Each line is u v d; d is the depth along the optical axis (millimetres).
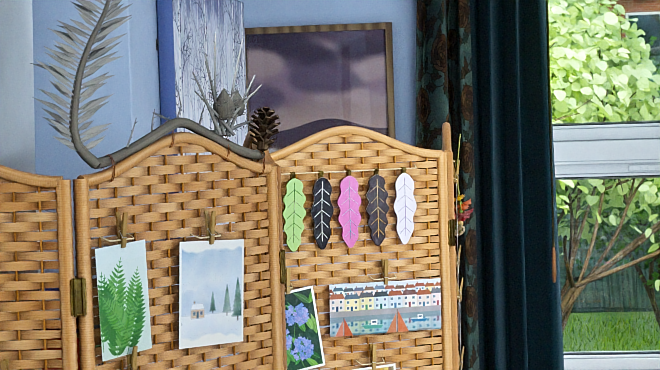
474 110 5497
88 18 2041
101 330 2046
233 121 2292
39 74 3192
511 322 5540
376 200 2886
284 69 5642
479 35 5520
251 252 2323
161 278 2163
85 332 2035
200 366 2226
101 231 2063
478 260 5523
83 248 2030
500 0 5517
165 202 2172
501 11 5520
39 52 3190
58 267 2031
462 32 5415
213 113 2230
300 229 2826
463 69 5418
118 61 3171
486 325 5575
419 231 2948
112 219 2082
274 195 2354
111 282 2060
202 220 2228
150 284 2148
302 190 2845
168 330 2177
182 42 3494
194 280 2194
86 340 2036
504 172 5542
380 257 2910
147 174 2143
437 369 2968
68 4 3178
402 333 2934
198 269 2201
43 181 2020
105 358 2052
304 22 5646
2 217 2032
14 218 2029
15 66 2191
